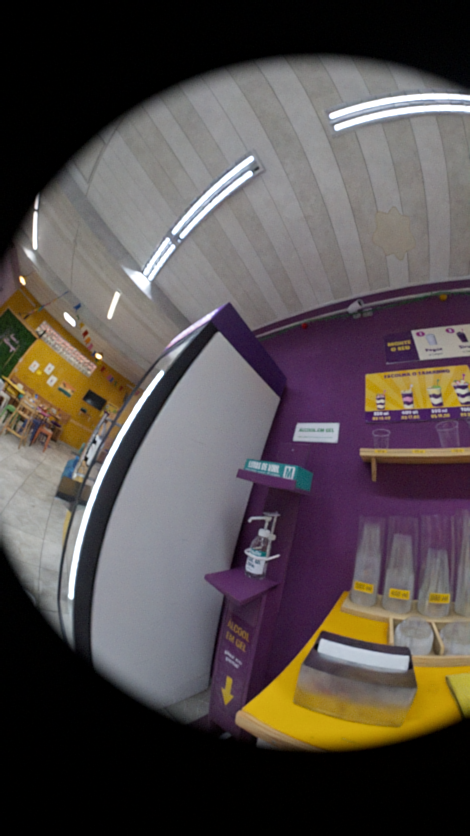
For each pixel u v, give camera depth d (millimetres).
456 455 482
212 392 640
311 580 508
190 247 1297
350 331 1297
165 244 1213
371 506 599
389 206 892
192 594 396
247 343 835
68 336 2587
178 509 456
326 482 723
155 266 1442
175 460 479
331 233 1158
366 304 1428
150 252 1283
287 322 1884
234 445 726
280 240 1254
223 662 210
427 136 381
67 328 2482
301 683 82
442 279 1235
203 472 570
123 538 278
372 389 901
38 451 1176
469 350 782
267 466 532
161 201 839
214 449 629
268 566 447
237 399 763
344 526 592
